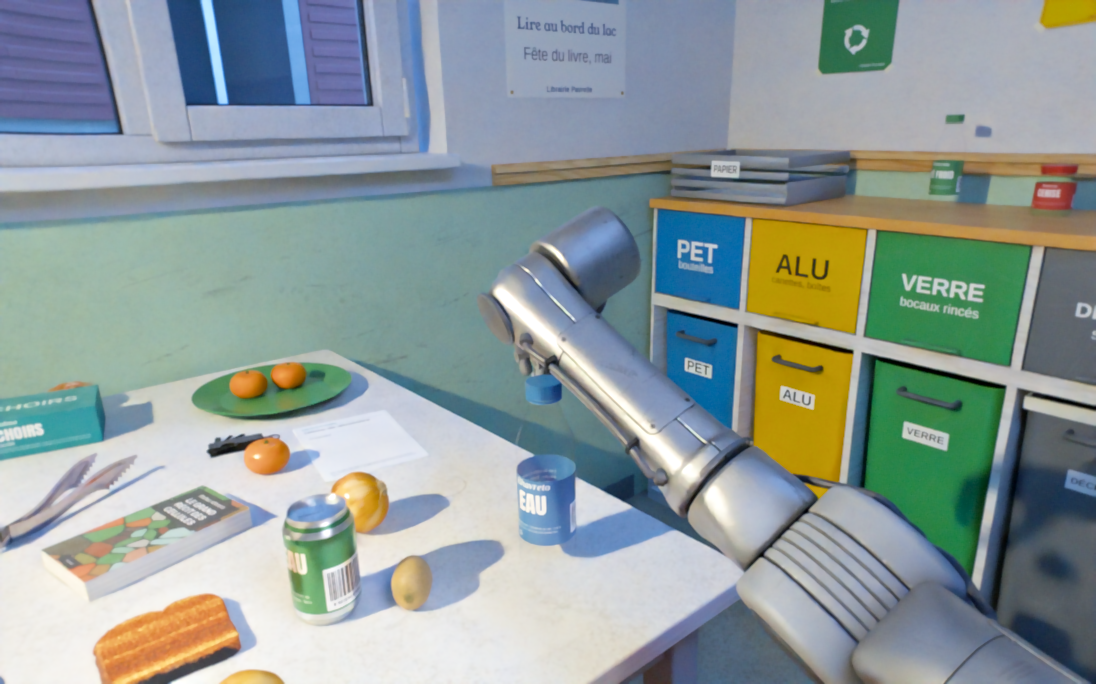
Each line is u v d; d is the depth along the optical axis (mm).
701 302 2089
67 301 1281
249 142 1475
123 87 1320
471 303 1835
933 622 359
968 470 1658
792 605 408
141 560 798
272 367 1407
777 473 473
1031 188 1753
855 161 2042
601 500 940
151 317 1372
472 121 1722
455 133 1700
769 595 418
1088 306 1391
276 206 1473
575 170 1945
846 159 1997
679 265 2112
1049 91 1690
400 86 1633
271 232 1478
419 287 1727
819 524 433
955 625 351
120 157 1340
